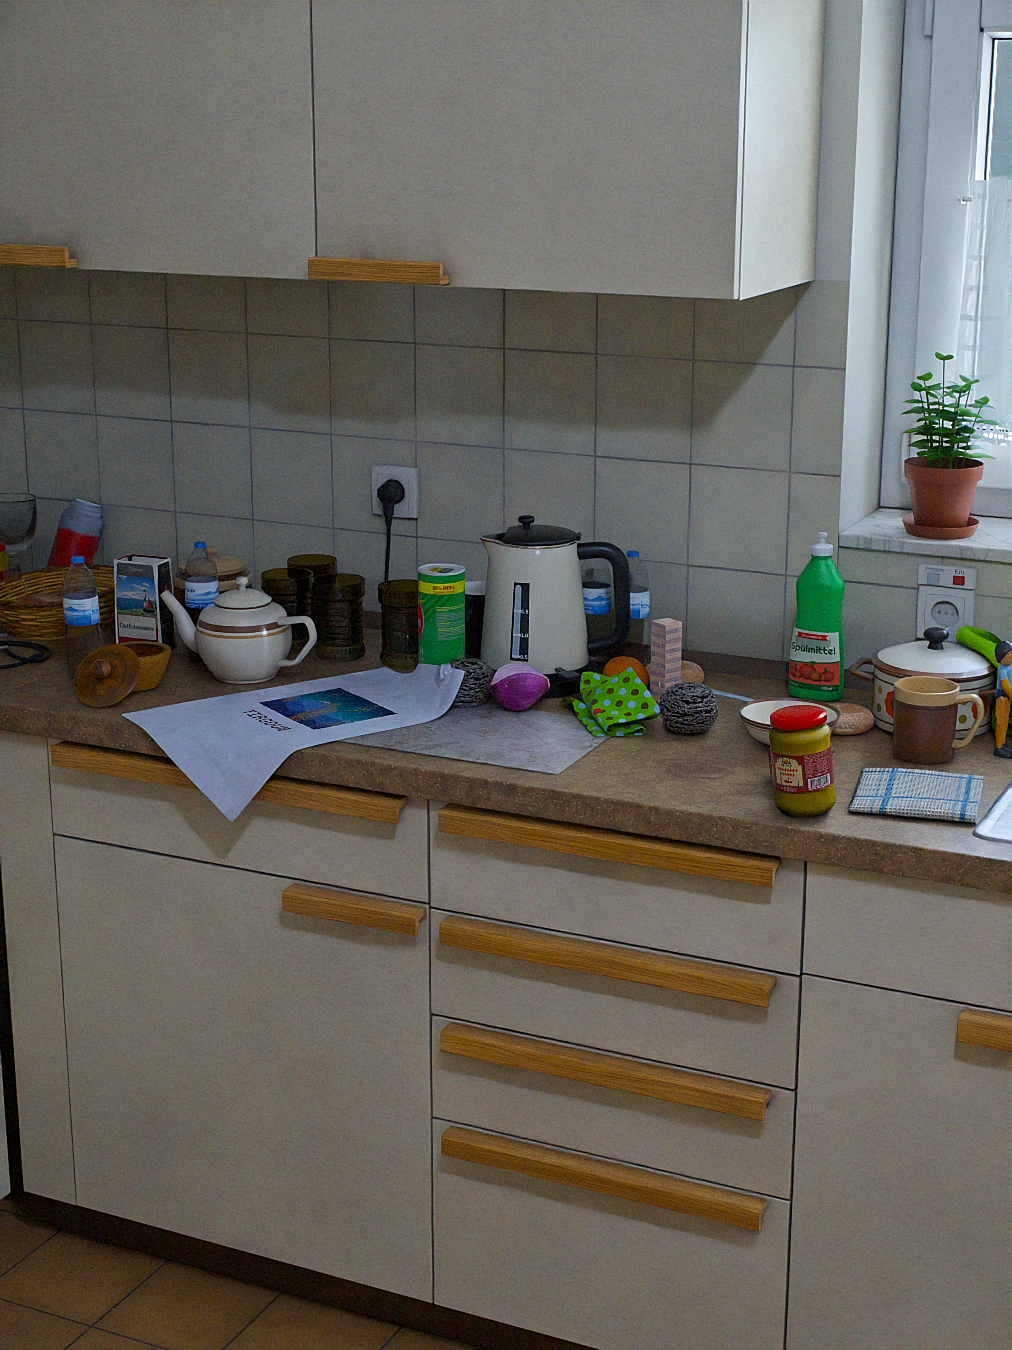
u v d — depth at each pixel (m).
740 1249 2.608
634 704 2.764
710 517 3.014
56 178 2.965
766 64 2.576
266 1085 2.876
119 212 2.934
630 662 2.907
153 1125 2.986
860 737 2.741
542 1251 2.742
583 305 3.018
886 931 2.414
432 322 3.131
